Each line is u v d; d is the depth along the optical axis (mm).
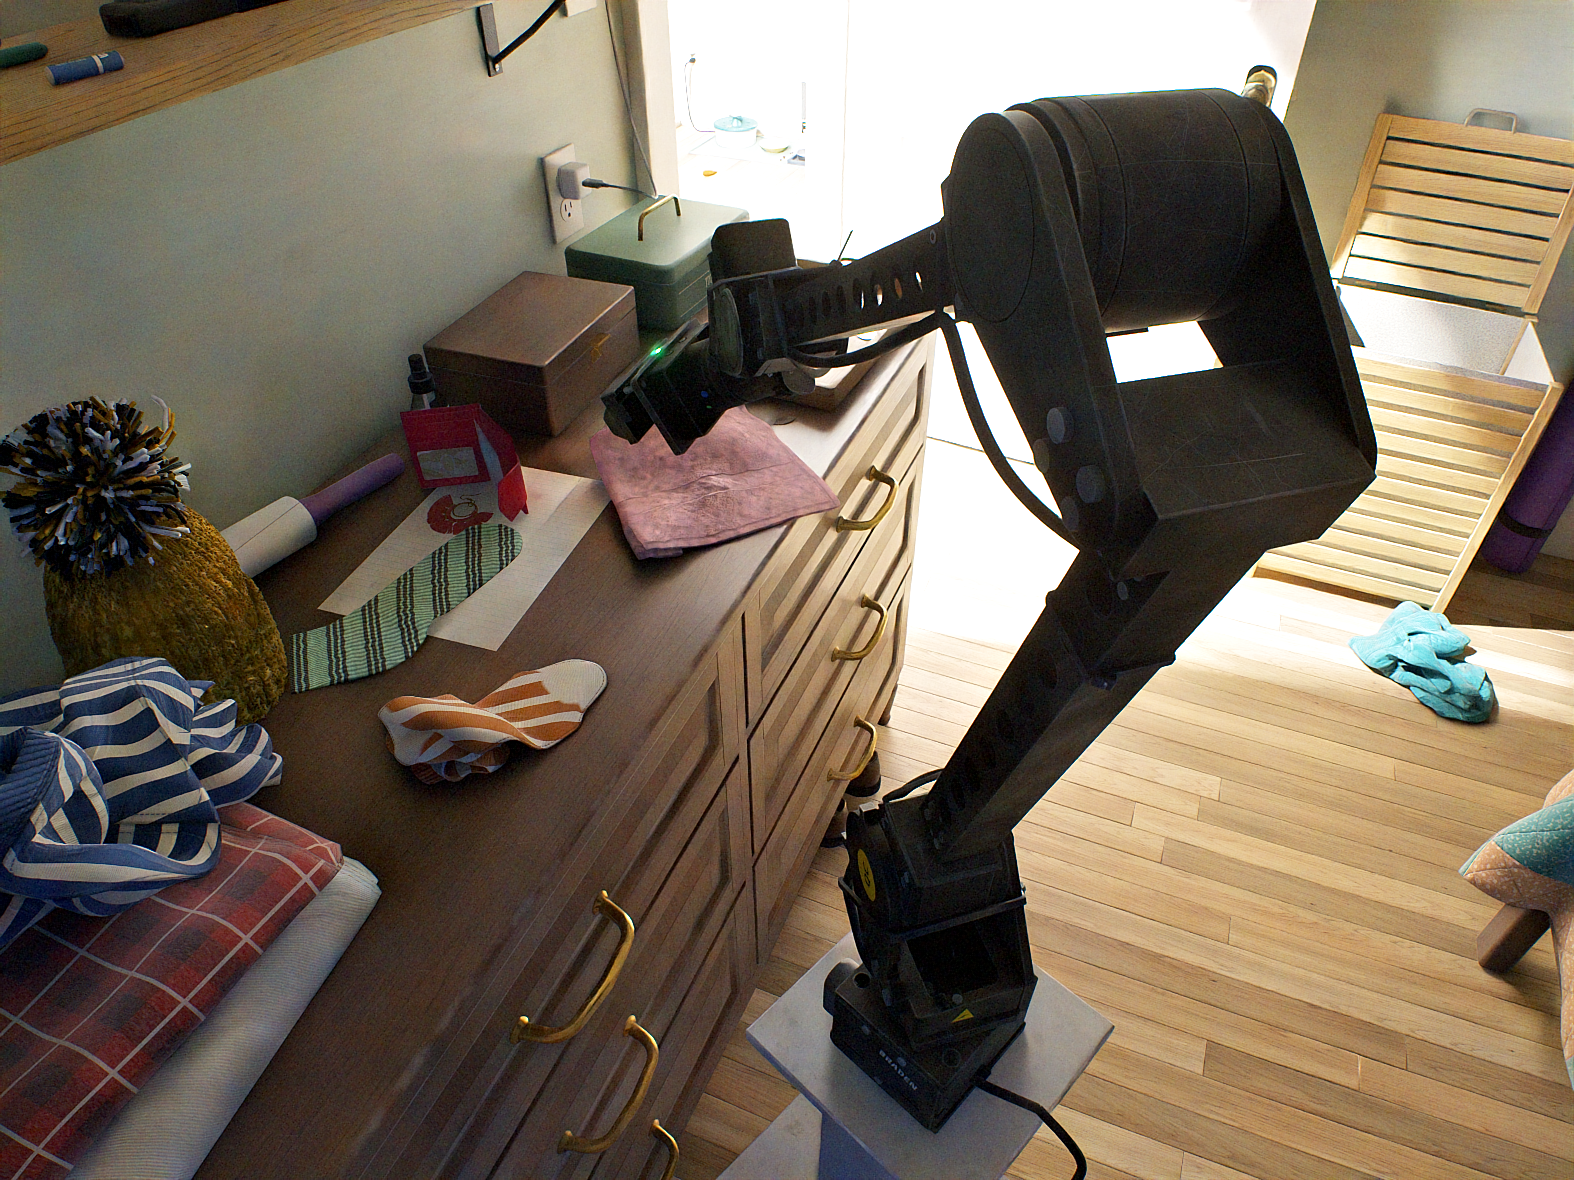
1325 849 1692
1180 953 1546
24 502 620
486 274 1213
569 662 809
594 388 1131
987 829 489
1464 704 1890
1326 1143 1325
